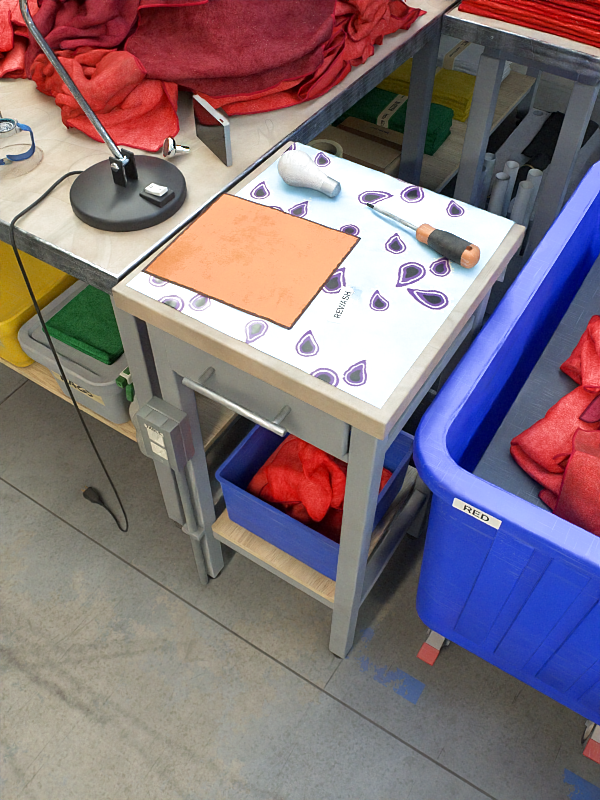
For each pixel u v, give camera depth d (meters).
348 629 1.438
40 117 1.282
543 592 1.109
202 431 1.707
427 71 1.841
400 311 0.970
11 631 1.619
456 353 1.259
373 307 0.974
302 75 1.266
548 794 1.416
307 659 1.589
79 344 1.575
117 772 1.437
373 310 0.970
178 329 0.968
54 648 1.597
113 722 1.499
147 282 1.003
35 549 1.750
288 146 1.223
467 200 1.947
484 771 1.444
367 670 1.574
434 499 1.151
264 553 1.487
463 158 1.868
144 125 1.253
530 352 1.491
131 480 1.879
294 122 1.272
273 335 0.941
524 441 1.190
